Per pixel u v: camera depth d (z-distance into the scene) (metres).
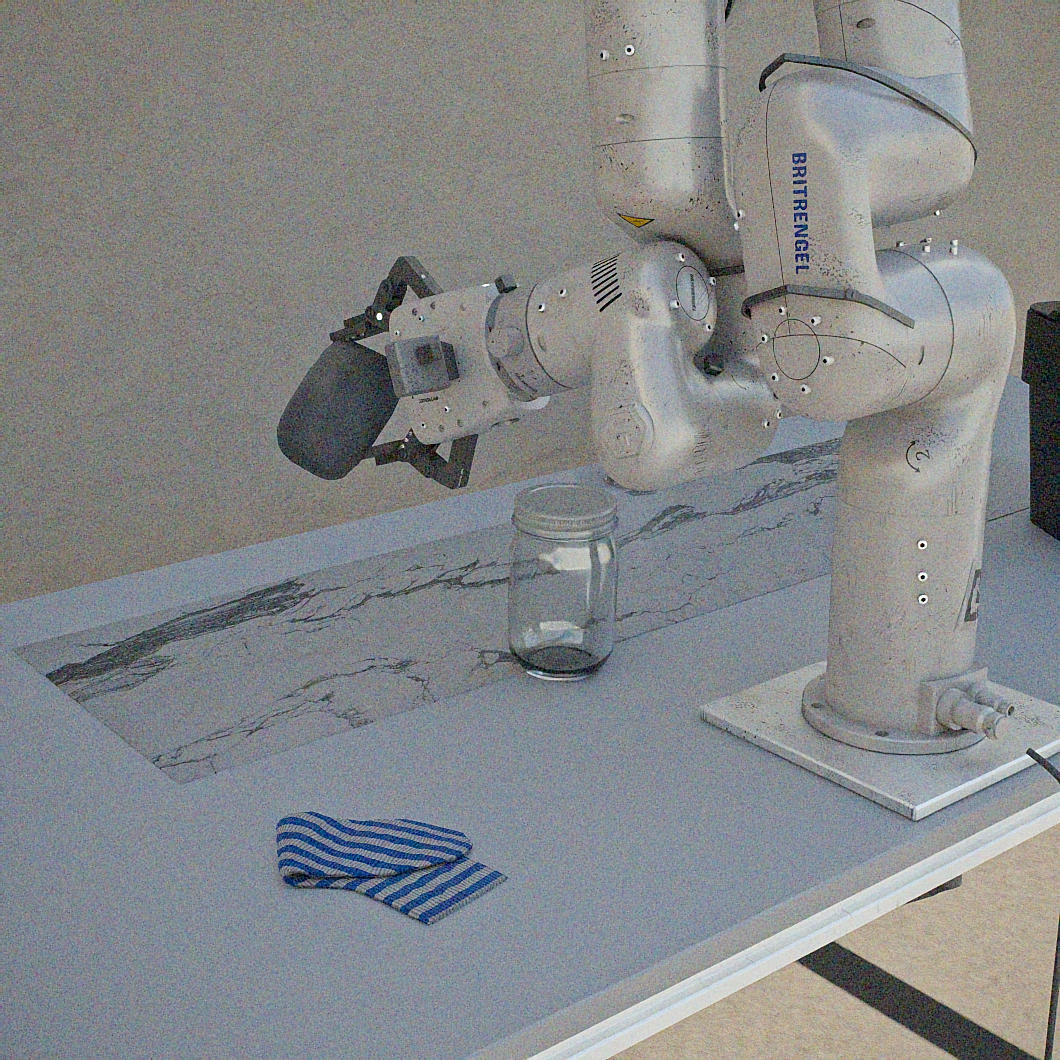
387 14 1.479
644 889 0.893
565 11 1.597
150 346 1.421
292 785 1.016
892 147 0.900
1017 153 2.073
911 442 0.985
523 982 0.811
